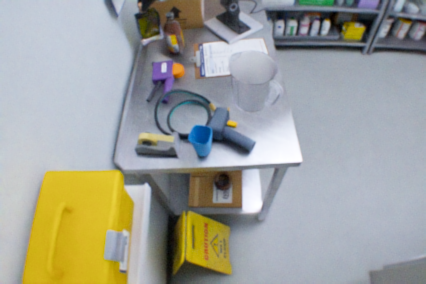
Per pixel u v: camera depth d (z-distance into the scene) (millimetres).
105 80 779
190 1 1064
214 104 932
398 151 1719
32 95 438
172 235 1550
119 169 862
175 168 811
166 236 1436
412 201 1504
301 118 1944
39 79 459
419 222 1419
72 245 362
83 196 407
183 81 1006
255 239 1501
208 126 814
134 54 1061
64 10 535
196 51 1081
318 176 1683
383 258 1340
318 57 2298
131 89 924
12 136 381
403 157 1688
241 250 1473
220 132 805
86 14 644
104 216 386
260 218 1511
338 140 1816
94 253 355
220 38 1135
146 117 925
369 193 1578
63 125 546
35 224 382
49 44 488
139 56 1023
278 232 1511
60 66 534
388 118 1883
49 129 492
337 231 1473
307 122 1921
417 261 942
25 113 418
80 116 624
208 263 1099
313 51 2347
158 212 1315
